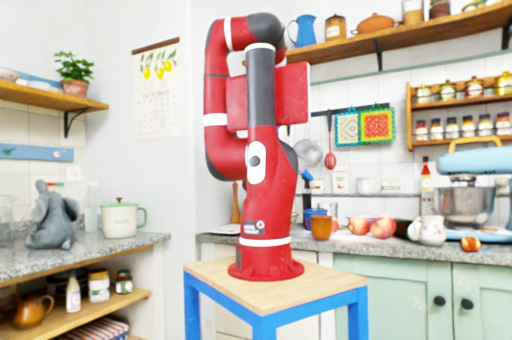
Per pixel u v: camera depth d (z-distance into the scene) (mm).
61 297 1445
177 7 1533
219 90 1003
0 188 1454
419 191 1569
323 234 1240
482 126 1395
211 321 1477
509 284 973
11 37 1526
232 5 1846
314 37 1683
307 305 697
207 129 1015
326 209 1503
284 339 1306
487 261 973
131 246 1345
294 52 1640
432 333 1065
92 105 1612
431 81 1541
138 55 1645
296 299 679
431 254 1041
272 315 645
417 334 1092
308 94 852
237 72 1876
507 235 1088
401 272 1107
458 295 1031
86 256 1167
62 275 1516
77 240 1411
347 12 1725
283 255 838
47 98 1449
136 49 1641
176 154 1544
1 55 1488
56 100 1488
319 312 716
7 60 1505
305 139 1765
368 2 1675
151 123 1609
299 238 1314
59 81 1641
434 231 1074
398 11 1611
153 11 1602
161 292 1557
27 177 1552
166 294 1578
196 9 1551
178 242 1542
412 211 1519
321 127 1785
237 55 1881
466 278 1020
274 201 837
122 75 1704
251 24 979
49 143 1648
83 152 1814
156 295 1528
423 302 1084
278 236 833
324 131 1778
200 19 1578
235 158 951
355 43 1533
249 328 1378
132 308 1587
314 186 1733
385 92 1635
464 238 1072
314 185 1733
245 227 847
